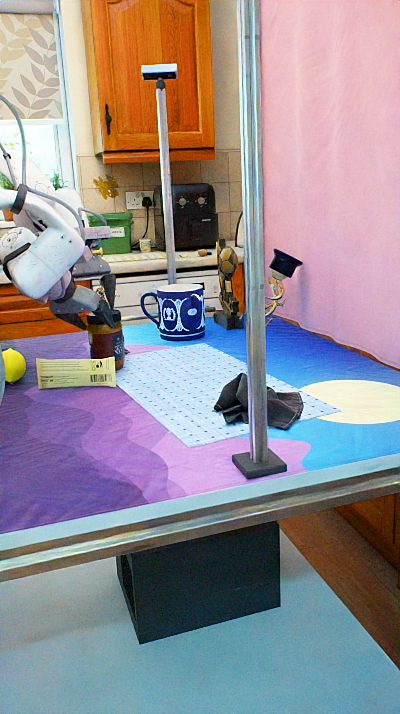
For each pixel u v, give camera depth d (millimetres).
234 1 3024
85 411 1106
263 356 811
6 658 1355
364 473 874
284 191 1667
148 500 786
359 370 1264
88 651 1364
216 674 1284
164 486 820
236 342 1525
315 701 1207
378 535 2051
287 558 1663
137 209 3127
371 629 1720
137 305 2649
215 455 905
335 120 1375
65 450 946
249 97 722
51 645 1387
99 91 2640
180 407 1099
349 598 1849
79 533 756
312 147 1479
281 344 1487
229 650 1348
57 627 1443
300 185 1551
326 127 1424
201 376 1267
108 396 1179
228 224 3287
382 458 878
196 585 1384
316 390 1158
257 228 767
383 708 1184
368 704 1194
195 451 922
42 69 2941
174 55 2695
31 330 2538
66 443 972
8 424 1062
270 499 846
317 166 1475
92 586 1584
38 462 909
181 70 2719
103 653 1356
